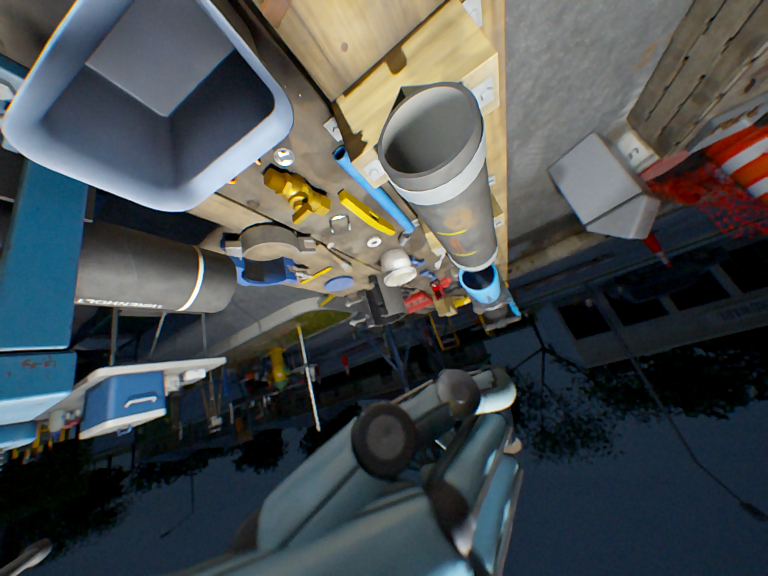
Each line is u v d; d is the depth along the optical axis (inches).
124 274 13.04
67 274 8.99
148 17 9.51
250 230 21.46
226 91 10.77
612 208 69.47
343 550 2.40
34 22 8.94
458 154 9.98
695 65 49.72
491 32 13.56
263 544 2.52
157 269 14.21
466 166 10.73
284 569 2.29
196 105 11.59
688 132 57.36
